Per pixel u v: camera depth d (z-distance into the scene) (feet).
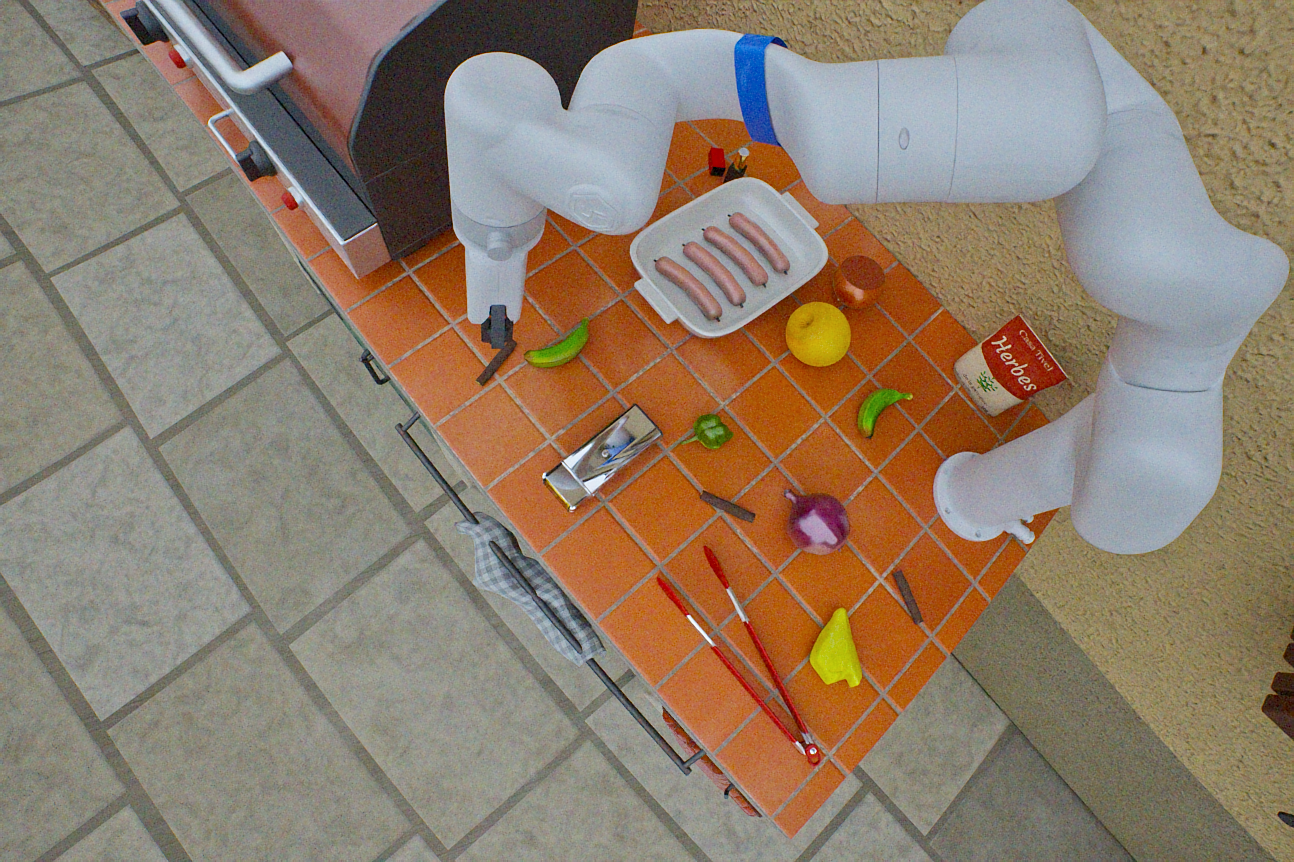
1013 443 2.297
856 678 2.272
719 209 2.919
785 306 2.842
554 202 1.295
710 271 2.745
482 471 2.371
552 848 4.213
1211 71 1.653
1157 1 1.648
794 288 2.705
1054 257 2.395
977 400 2.830
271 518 4.593
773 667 2.242
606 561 2.345
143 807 3.841
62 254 4.940
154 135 5.458
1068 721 4.378
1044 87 0.945
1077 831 4.859
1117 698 3.761
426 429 4.685
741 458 2.568
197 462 4.616
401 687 4.387
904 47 2.313
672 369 2.642
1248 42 1.568
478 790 4.255
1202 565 2.685
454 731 4.355
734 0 2.767
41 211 5.029
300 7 1.738
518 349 2.553
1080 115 0.941
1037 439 2.136
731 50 1.236
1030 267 2.511
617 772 4.461
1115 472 1.477
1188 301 1.073
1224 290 1.042
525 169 1.234
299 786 4.050
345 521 4.691
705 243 2.855
